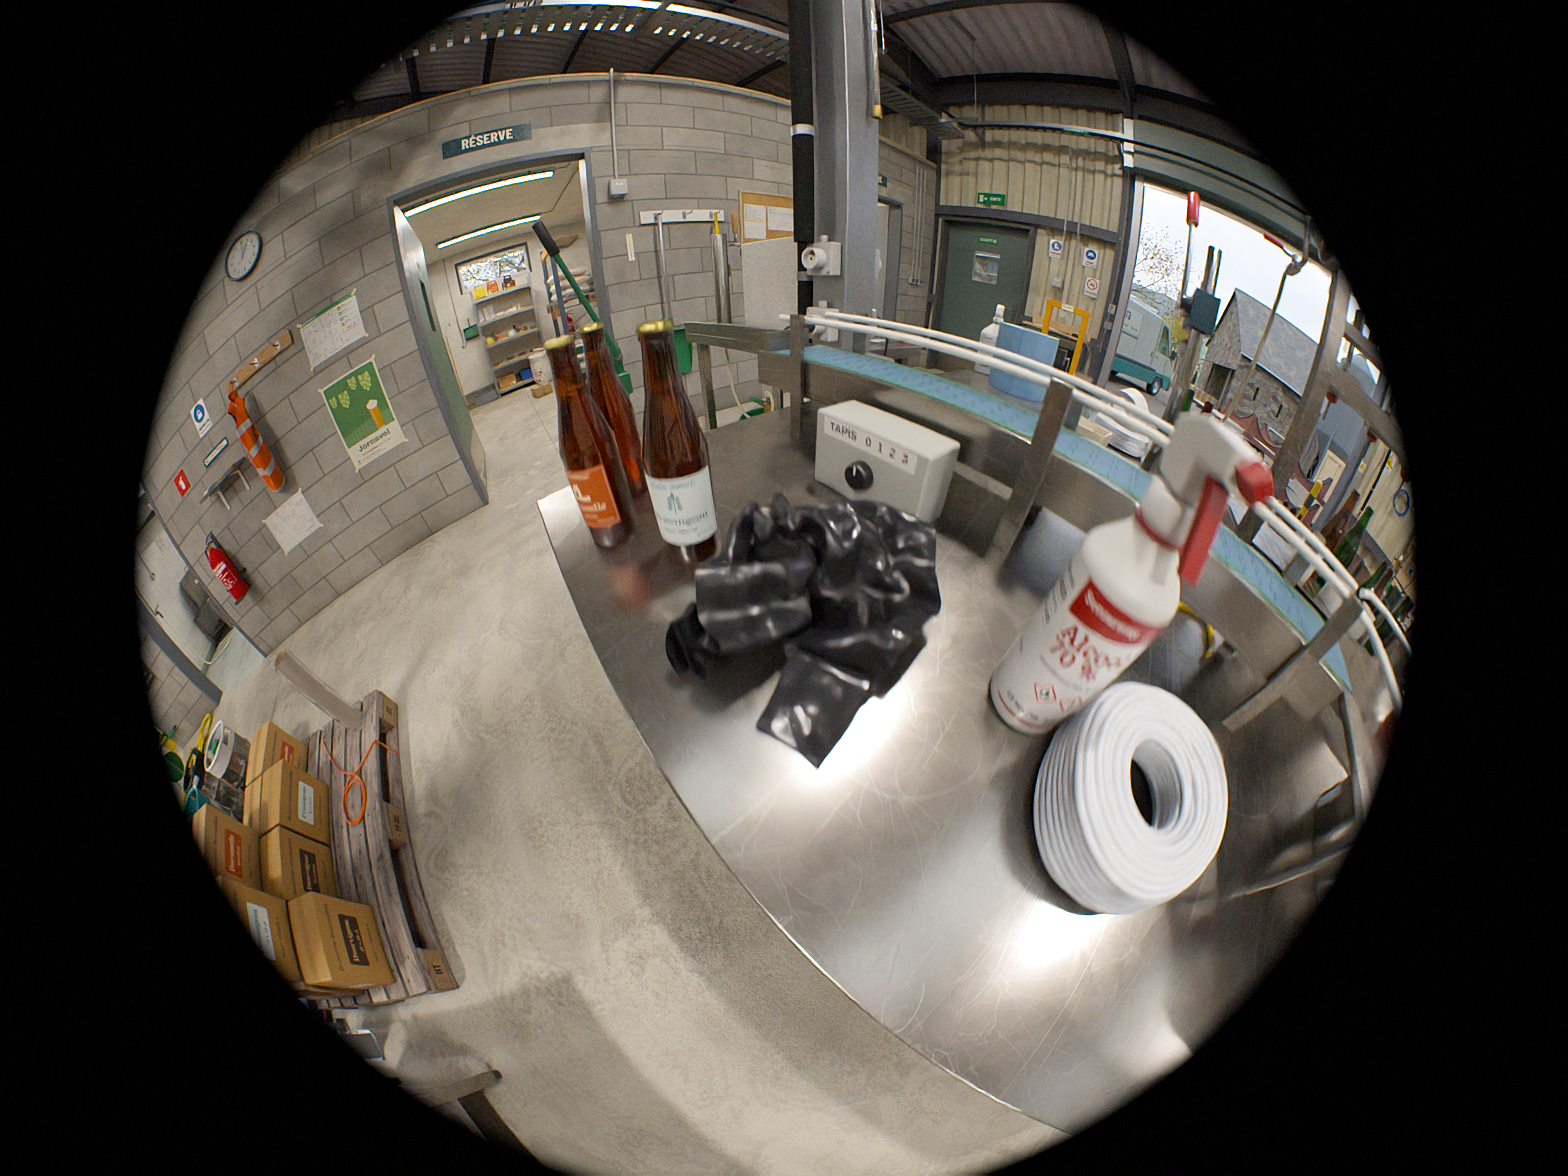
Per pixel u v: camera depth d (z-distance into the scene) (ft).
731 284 7.697
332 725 2.392
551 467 7.946
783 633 0.847
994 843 0.560
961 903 0.480
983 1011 0.288
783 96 8.112
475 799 2.662
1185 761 0.435
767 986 1.713
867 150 1.362
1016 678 0.706
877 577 1.009
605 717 3.552
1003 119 4.906
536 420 11.015
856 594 0.954
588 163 3.849
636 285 6.378
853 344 1.801
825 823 0.639
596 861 2.447
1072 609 0.535
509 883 2.108
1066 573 0.574
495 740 3.206
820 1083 0.955
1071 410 1.092
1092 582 0.484
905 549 1.057
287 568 3.451
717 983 1.721
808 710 0.767
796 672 0.800
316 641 3.817
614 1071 0.899
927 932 0.448
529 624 4.459
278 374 1.926
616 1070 0.912
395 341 3.688
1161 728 0.511
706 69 6.168
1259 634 0.458
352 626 4.211
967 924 0.444
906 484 1.184
